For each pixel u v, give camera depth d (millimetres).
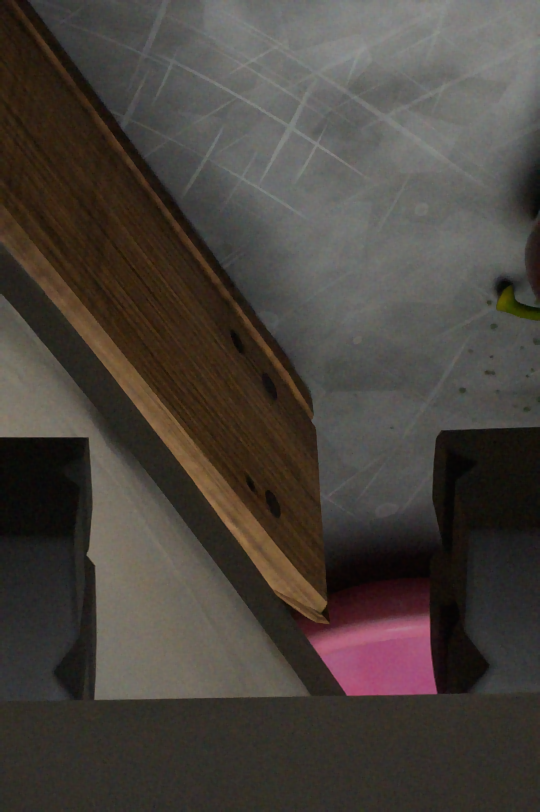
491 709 82
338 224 457
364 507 516
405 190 452
